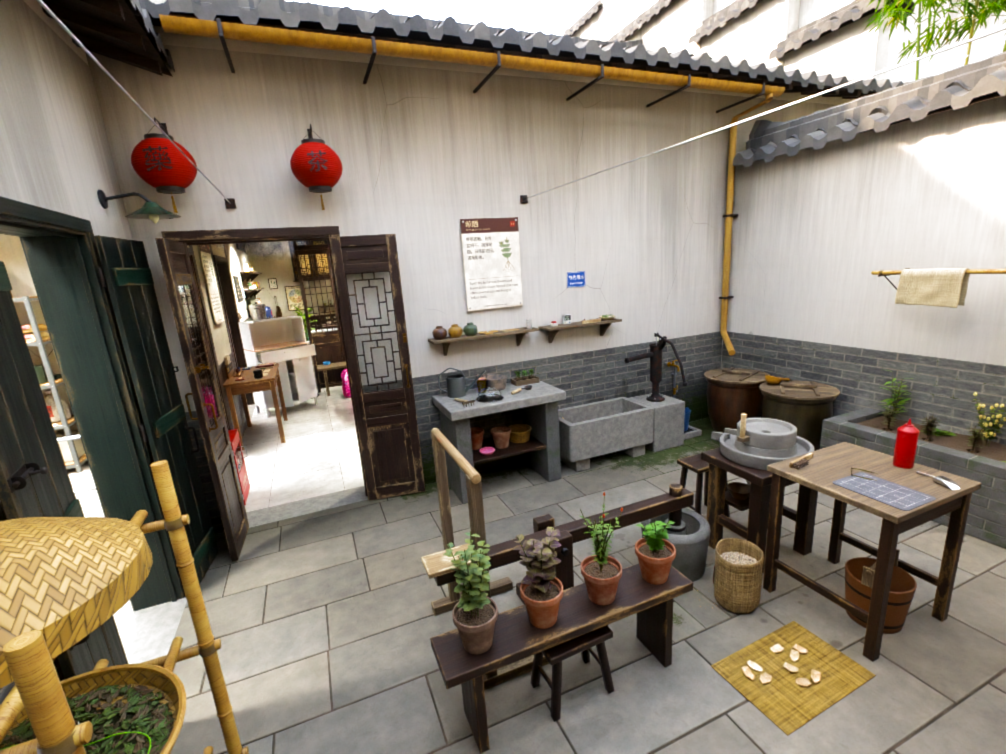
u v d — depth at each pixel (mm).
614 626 2350
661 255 4511
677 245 4560
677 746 1759
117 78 2760
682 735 1802
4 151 1725
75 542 843
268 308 9230
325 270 10411
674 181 4399
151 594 2709
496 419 4182
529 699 1989
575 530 2394
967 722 1774
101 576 803
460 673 1661
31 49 2054
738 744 1751
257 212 3166
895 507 1921
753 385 4314
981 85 2807
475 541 1878
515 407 3594
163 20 2423
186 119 2921
